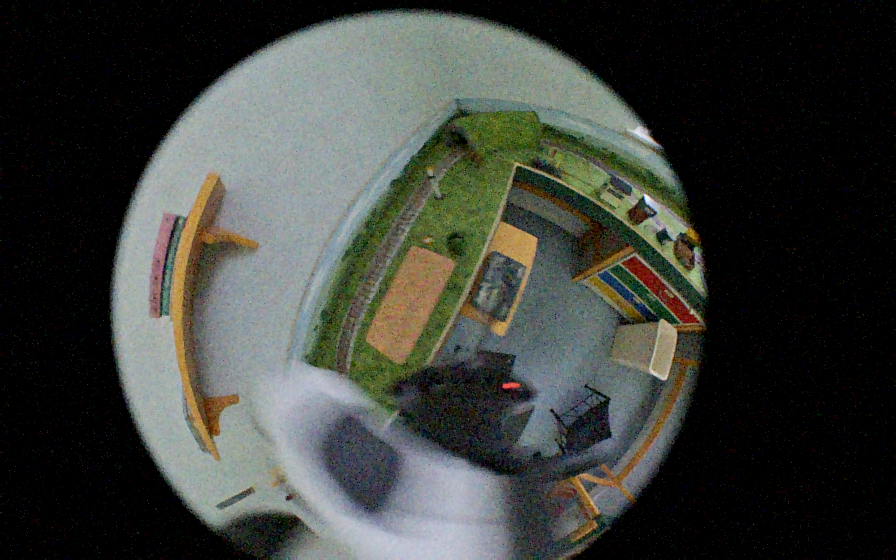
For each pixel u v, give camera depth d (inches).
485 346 46.80
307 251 18.33
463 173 20.23
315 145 10.19
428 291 20.23
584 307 33.80
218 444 8.59
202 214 3.02
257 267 12.95
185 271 3.17
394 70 6.61
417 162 23.16
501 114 11.99
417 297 20.66
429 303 20.03
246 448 14.38
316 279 20.60
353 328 23.75
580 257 35.03
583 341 32.79
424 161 23.31
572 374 32.99
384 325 21.88
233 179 5.75
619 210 8.52
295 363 22.65
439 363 51.39
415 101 13.10
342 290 25.58
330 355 25.26
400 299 21.46
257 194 8.82
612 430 17.73
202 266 6.68
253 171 6.95
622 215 8.33
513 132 13.77
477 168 19.11
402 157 19.98
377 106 10.77
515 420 16.52
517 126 12.48
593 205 12.03
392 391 5.18
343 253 22.59
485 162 18.90
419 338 20.16
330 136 10.57
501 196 17.77
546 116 9.67
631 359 15.80
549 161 14.06
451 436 2.10
